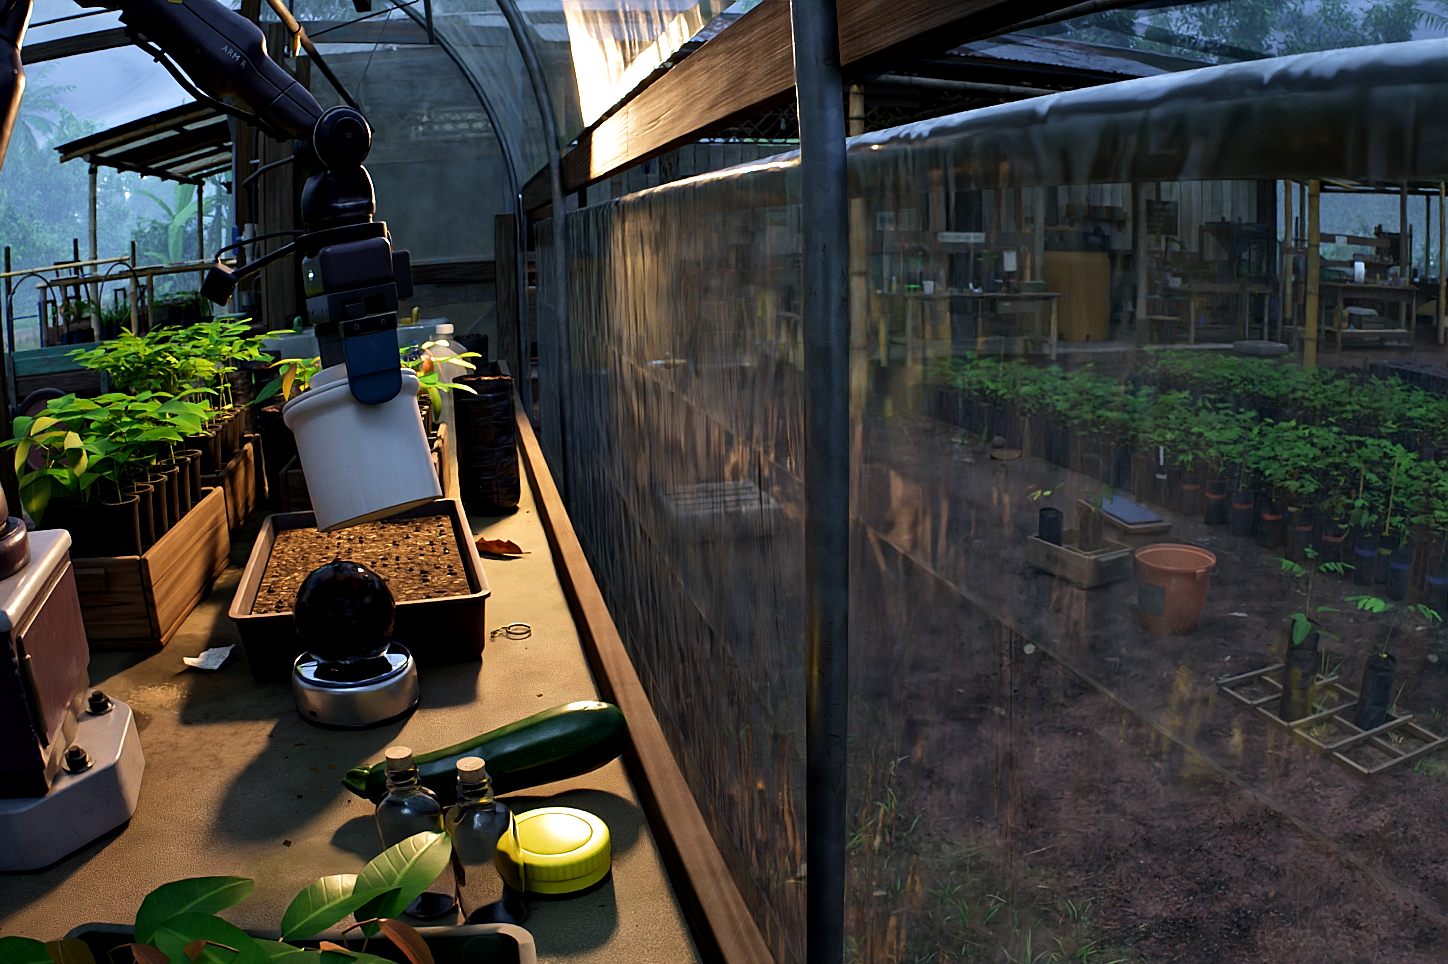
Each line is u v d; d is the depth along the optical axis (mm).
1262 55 4369
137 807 608
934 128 586
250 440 1455
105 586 851
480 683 867
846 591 633
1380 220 39981
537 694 849
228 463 1320
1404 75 259
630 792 691
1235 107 336
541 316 5217
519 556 1229
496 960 435
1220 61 4743
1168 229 13681
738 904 507
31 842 496
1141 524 4054
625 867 596
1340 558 3452
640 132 1233
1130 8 3565
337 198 695
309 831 613
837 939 681
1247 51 4322
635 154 1274
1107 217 13127
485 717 802
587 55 8134
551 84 5217
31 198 49869
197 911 363
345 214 698
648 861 605
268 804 641
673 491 4384
